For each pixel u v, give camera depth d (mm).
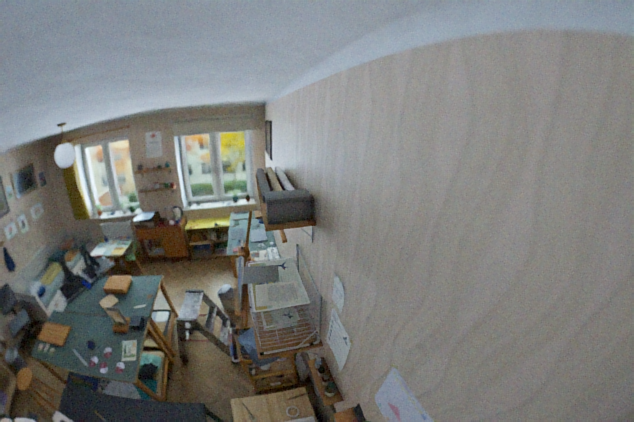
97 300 1364
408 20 295
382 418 533
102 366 804
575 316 125
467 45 236
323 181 897
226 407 1368
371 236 575
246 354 1342
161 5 186
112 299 1450
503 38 180
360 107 562
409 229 429
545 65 142
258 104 3264
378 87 472
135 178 2876
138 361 1018
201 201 3678
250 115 3241
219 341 1731
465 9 199
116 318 1189
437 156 341
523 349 182
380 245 536
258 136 3469
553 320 152
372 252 576
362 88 539
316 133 930
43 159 1738
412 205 415
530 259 196
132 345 1116
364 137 562
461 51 250
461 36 240
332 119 750
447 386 303
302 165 1204
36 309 963
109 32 190
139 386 902
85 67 275
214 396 1446
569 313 134
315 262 1131
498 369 212
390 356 504
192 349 1899
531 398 141
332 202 823
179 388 1400
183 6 212
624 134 75
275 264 1353
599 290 103
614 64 61
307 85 1003
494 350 228
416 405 380
